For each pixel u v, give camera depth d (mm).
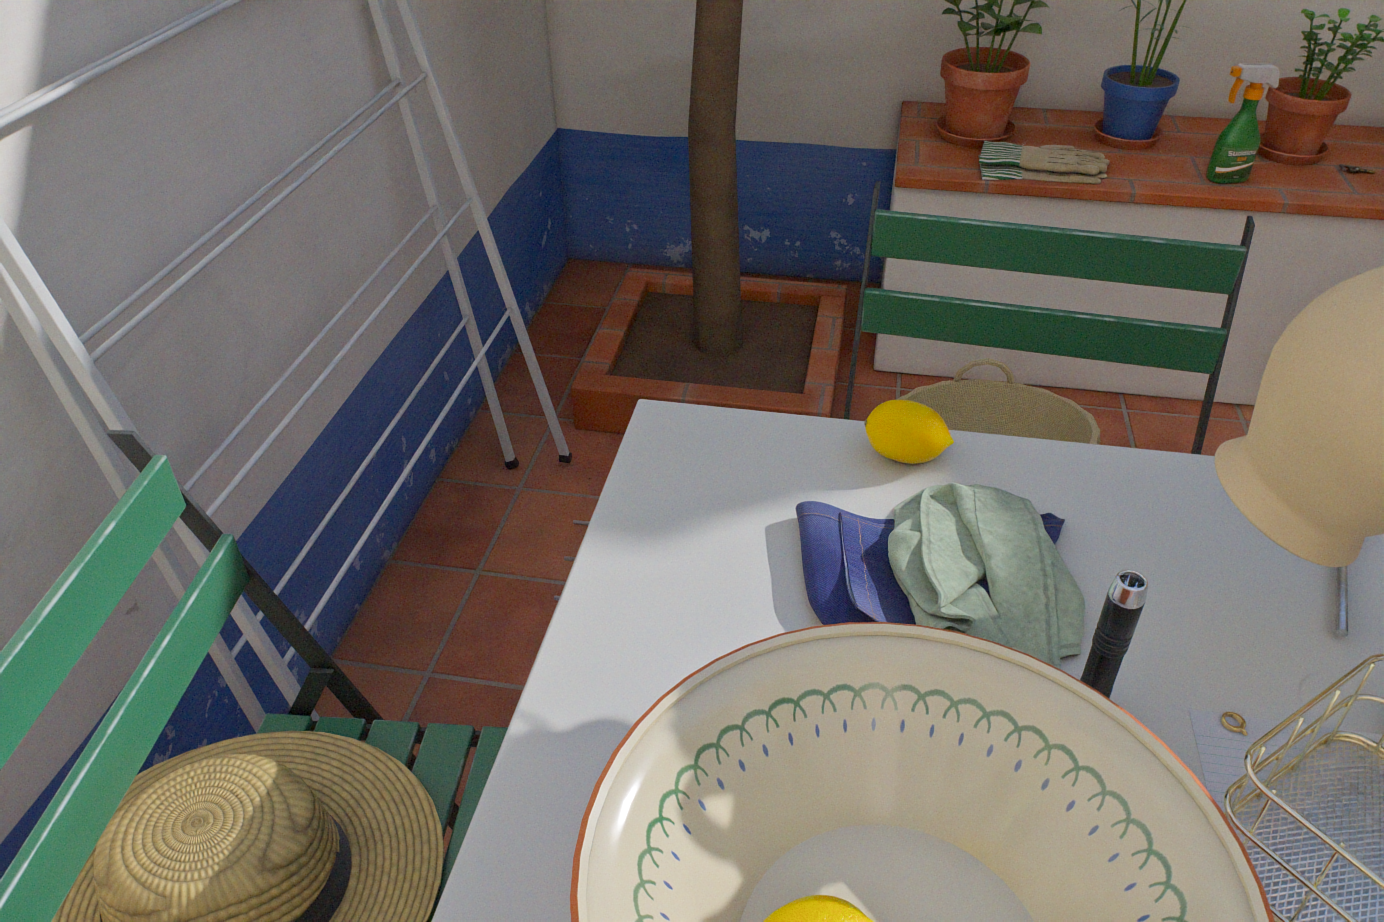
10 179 1019
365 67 1679
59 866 751
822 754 685
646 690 792
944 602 807
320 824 932
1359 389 641
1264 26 2253
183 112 1258
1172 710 774
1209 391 1289
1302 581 878
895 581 871
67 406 1065
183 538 1135
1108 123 2241
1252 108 2011
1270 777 692
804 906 590
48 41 1047
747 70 2506
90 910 939
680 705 652
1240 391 2310
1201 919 556
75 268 1114
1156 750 616
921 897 649
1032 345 1320
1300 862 670
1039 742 657
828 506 928
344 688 1109
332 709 1686
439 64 1950
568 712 777
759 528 935
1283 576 883
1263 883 664
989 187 2115
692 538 925
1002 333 1321
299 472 1611
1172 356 1283
